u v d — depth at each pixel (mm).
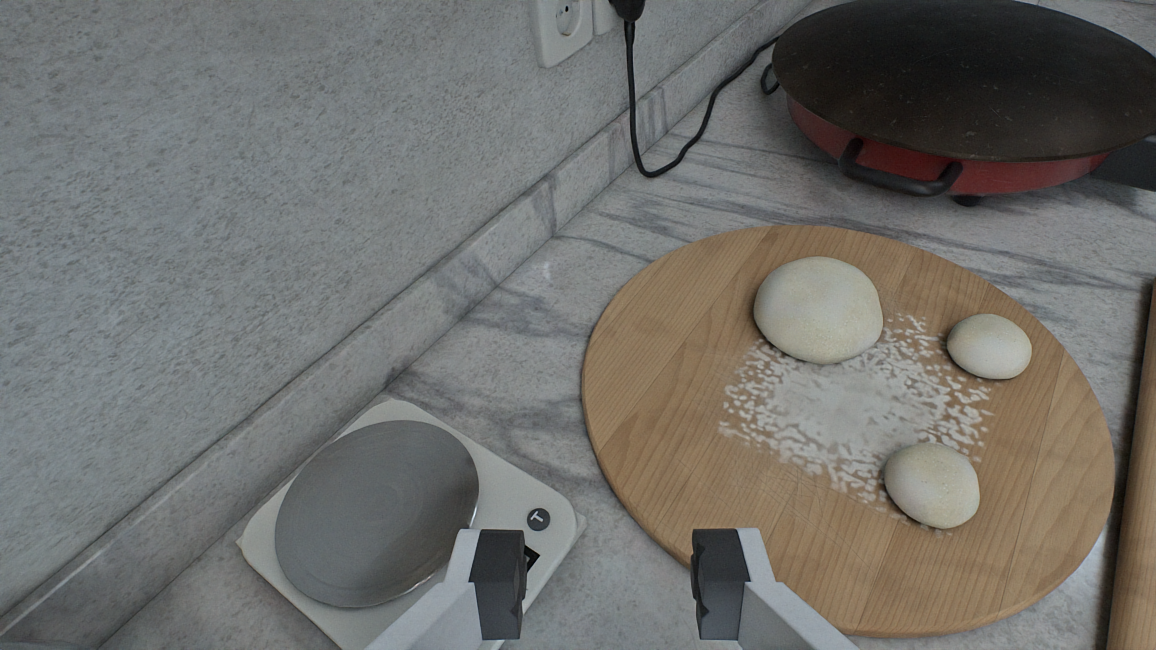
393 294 559
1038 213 688
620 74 730
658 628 419
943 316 572
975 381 520
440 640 122
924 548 428
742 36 942
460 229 600
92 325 365
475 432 537
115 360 383
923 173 657
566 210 718
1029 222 679
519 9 554
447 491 465
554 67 625
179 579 464
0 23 285
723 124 862
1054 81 631
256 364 468
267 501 504
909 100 643
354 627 409
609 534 466
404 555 433
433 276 575
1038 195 710
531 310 635
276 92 402
